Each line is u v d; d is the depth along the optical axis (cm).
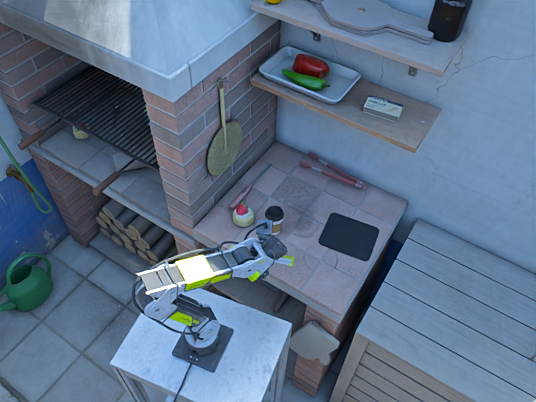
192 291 153.5
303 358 189.7
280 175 185.9
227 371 136.7
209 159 154.5
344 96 148.3
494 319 154.0
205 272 111.6
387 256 208.1
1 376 217.1
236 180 183.4
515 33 119.4
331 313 150.3
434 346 147.6
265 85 151.2
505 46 122.9
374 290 230.9
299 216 172.8
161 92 124.7
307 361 189.4
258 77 153.8
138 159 170.2
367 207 176.2
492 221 162.6
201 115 141.9
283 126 191.9
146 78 124.4
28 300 233.5
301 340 173.2
